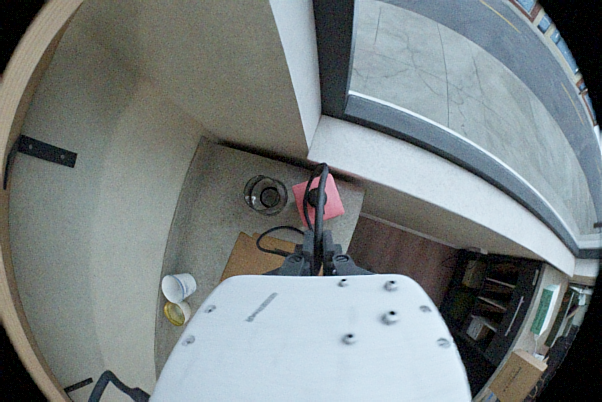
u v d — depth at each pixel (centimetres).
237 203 51.4
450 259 116.0
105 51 14.8
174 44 15.7
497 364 29.2
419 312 5.4
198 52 17.2
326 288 7.7
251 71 19.7
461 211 35.0
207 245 51.5
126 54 17.0
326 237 14.4
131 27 11.3
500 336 39.1
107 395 17.0
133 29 11.8
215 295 7.5
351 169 40.4
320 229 15.4
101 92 18.3
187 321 50.2
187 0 9.1
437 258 118.4
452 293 103.0
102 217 26.1
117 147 26.1
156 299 46.3
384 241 127.3
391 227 127.6
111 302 28.9
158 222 43.0
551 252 23.0
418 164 38.0
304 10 14.6
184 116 40.6
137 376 34.0
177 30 13.2
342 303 6.5
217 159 53.9
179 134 41.4
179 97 32.1
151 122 32.0
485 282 73.6
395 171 38.8
